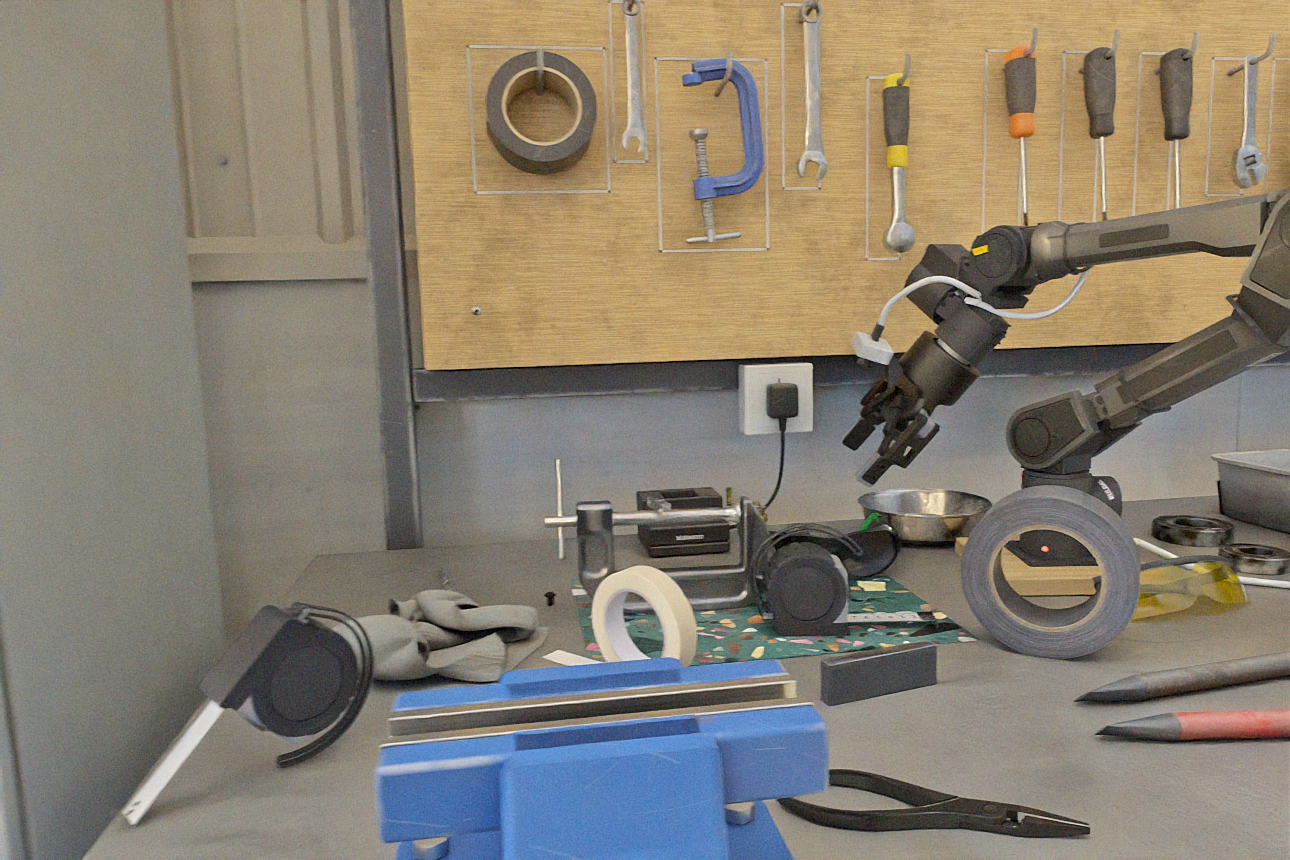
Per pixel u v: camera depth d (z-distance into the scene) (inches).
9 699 23.83
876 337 38.16
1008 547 36.89
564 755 12.30
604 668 15.21
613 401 49.17
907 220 43.09
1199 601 32.34
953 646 28.81
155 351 34.54
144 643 32.20
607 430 49.33
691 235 41.57
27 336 25.35
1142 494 55.03
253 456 46.60
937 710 24.39
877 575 36.23
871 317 43.44
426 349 40.38
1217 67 44.55
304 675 21.70
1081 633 27.08
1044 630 27.57
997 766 21.40
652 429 49.72
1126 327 45.62
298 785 21.43
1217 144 45.09
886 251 43.13
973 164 43.24
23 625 24.41
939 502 44.24
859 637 29.65
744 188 40.19
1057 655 27.49
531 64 37.48
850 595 33.88
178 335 37.05
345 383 46.84
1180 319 46.04
